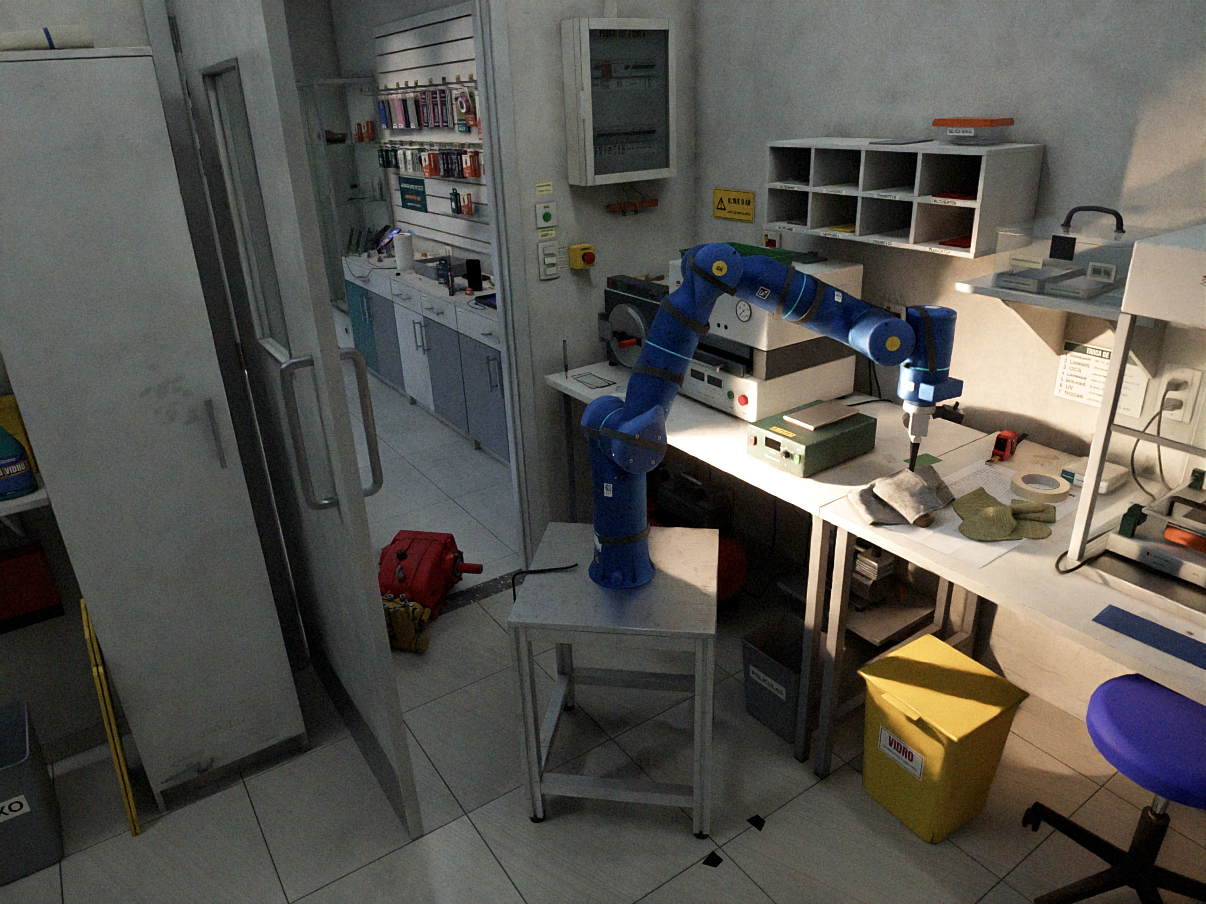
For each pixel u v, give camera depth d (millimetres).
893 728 1893
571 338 2809
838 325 1739
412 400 4865
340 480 1602
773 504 2987
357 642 1881
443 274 4241
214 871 1914
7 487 1765
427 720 2376
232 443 1882
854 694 2399
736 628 2724
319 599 2167
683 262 1739
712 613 1769
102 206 1591
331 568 1913
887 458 2022
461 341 3947
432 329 4224
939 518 1732
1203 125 1589
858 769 2132
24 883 1888
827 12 2257
